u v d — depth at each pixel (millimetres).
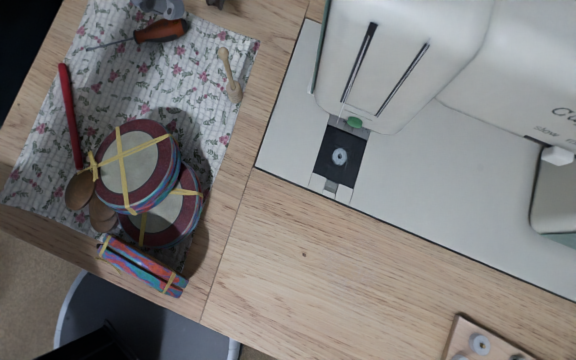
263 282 420
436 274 423
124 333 884
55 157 445
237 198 438
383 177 444
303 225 433
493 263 426
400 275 423
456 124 457
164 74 466
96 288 903
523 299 419
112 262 322
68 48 473
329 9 231
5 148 447
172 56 471
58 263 1148
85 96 460
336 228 432
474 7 189
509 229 433
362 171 445
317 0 488
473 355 396
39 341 1104
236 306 415
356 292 419
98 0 485
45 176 441
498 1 194
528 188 443
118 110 457
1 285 1134
